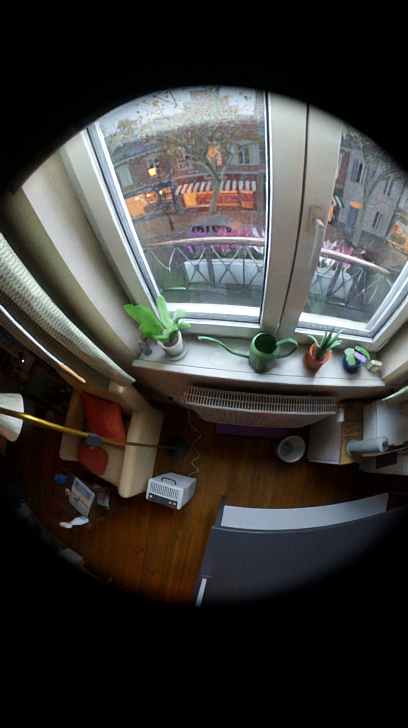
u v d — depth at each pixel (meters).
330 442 0.916
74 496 0.721
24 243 0.254
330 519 0.706
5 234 0.205
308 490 1.052
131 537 0.893
